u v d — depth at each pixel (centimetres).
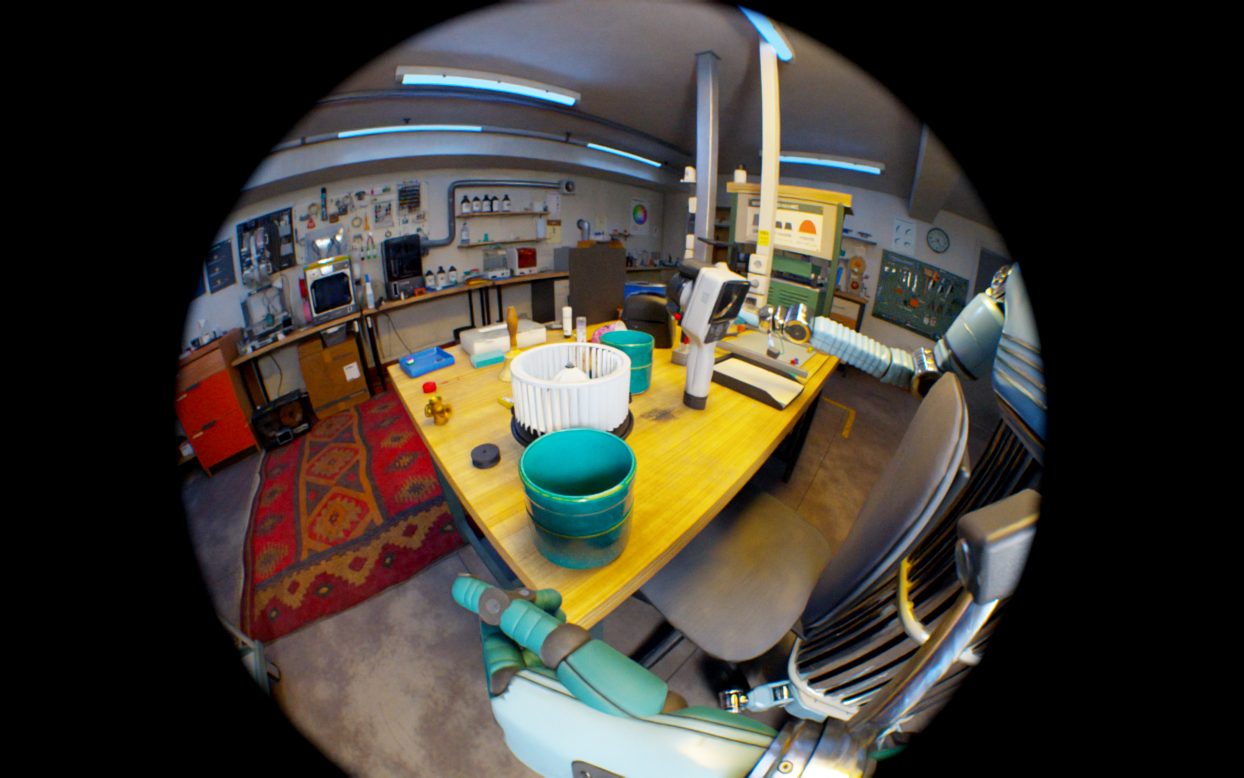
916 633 27.6
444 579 101.9
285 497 120.2
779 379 72.3
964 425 16.8
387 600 89.0
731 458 47.8
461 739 53.9
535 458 32.0
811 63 68.6
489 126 182.2
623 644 86.7
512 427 44.5
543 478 34.3
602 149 266.1
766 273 120.9
